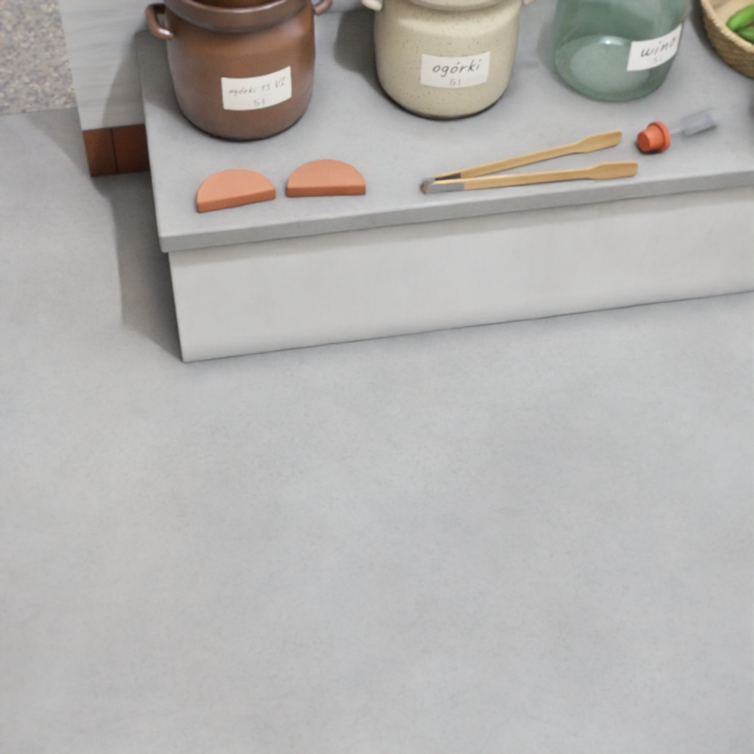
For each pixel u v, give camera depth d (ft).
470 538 6.520
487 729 5.941
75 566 6.382
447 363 7.154
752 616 6.299
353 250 6.688
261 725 5.930
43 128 8.164
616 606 6.316
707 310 7.412
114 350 7.159
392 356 7.174
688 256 7.171
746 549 6.514
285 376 7.080
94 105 7.542
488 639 6.202
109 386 7.017
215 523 6.539
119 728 5.907
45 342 7.181
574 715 5.989
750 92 7.002
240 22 6.064
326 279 6.815
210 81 6.369
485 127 6.797
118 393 6.991
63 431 6.842
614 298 7.331
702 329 7.331
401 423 6.916
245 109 6.477
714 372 7.156
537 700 6.028
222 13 6.027
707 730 5.958
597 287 7.235
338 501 6.629
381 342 7.229
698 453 6.844
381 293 6.969
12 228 7.668
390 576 6.387
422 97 6.682
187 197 6.461
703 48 7.205
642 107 6.913
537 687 6.065
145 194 7.849
